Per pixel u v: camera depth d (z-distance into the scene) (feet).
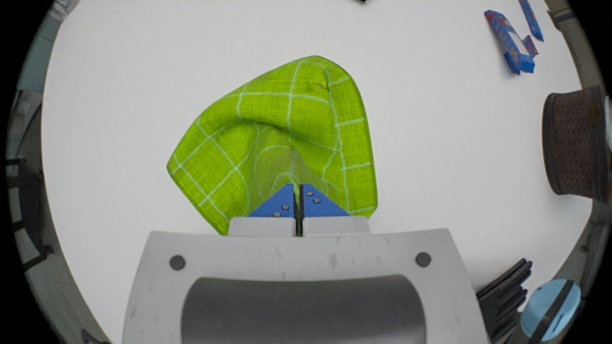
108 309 0.813
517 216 0.932
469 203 0.904
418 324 0.165
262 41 0.827
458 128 0.888
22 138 2.489
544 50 0.930
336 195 0.774
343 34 0.845
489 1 0.886
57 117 0.756
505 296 0.843
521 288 0.922
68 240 0.784
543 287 0.407
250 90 0.720
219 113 0.711
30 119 2.344
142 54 0.793
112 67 0.782
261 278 0.250
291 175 0.465
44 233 2.835
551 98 0.882
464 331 0.188
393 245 0.286
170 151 0.820
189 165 0.795
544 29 0.933
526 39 0.840
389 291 0.193
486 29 0.887
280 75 0.732
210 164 0.822
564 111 0.736
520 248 0.945
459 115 0.887
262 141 0.687
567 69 0.965
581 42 0.916
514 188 0.923
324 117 0.698
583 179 0.605
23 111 2.009
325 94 0.698
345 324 0.168
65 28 0.708
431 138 0.881
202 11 0.804
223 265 0.258
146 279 0.228
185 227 0.833
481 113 0.895
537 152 0.932
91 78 0.772
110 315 0.814
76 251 0.791
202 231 0.838
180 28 0.801
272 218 0.352
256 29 0.823
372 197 0.855
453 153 0.890
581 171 0.616
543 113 0.919
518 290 0.923
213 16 0.809
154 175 0.818
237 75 0.826
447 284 0.239
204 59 0.815
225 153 0.827
